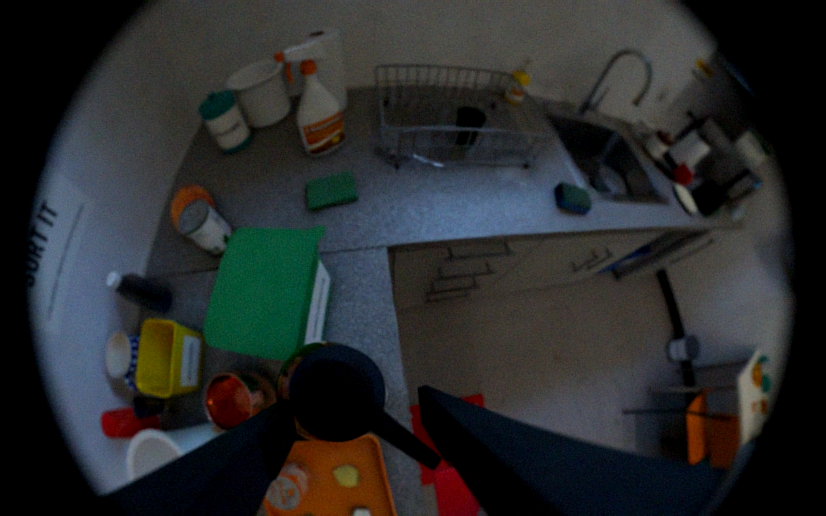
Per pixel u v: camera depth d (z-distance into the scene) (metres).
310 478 0.308
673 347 1.304
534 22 0.492
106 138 0.256
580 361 1.312
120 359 0.278
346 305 0.428
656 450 1.076
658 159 0.759
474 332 1.340
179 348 0.300
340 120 0.503
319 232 0.309
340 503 0.301
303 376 0.081
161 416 0.307
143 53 0.274
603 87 0.694
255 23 0.401
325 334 0.407
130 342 0.272
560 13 0.447
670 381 1.275
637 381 1.273
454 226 0.504
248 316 0.262
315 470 0.319
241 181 0.512
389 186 0.529
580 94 0.744
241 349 0.247
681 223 0.619
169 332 0.348
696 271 1.216
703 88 0.537
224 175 0.518
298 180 0.520
